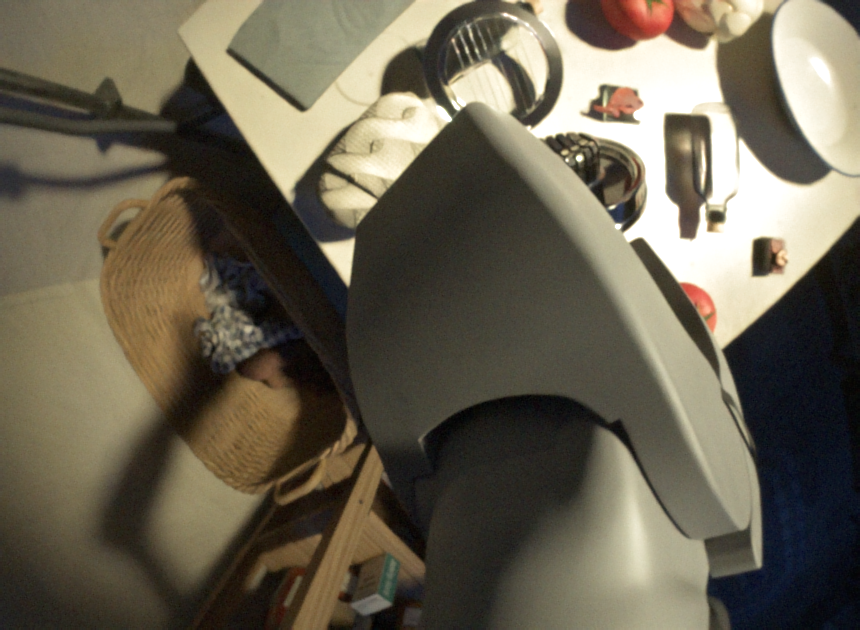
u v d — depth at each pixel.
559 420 0.070
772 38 0.192
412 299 0.092
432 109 0.277
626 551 0.051
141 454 0.587
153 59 0.365
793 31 0.206
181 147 0.576
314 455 0.595
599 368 0.061
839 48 0.193
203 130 0.581
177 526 0.559
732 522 0.052
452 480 0.084
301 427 0.755
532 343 0.069
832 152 0.223
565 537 0.055
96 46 0.281
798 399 1.098
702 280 0.278
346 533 0.515
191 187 0.508
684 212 0.271
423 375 0.089
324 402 0.785
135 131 0.356
